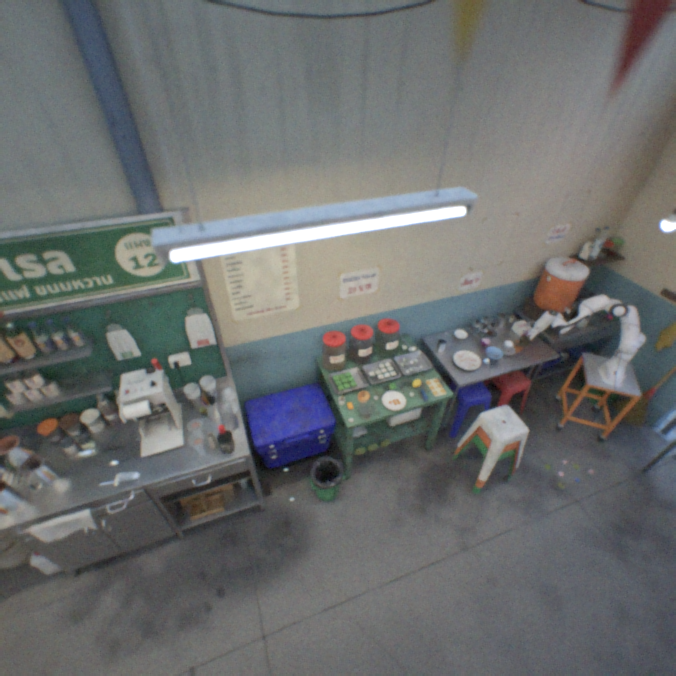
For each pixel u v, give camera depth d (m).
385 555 2.678
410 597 2.488
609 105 2.491
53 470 2.164
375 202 1.425
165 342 2.313
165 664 2.233
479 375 2.980
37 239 1.711
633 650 2.306
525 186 2.680
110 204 1.851
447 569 2.613
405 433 3.117
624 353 2.860
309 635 2.335
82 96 1.567
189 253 1.237
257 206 2.111
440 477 3.126
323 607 2.443
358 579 2.564
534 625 2.385
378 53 1.836
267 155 1.958
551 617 2.417
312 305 2.705
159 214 1.822
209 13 1.539
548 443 3.374
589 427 3.506
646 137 2.781
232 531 2.792
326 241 2.409
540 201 2.821
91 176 1.751
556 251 3.256
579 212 3.044
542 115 2.364
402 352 3.084
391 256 2.668
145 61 1.564
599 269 3.613
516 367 3.048
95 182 1.772
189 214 1.862
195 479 2.299
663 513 2.920
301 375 3.139
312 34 1.699
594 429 3.489
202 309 2.256
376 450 3.313
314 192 2.174
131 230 1.824
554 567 2.629
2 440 2.185
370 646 2.297
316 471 2.896
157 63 1.581
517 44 2.038
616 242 3.273
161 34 1.530
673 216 2.095
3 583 2.542
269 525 2.827
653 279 3.189
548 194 2.804
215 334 2.405
